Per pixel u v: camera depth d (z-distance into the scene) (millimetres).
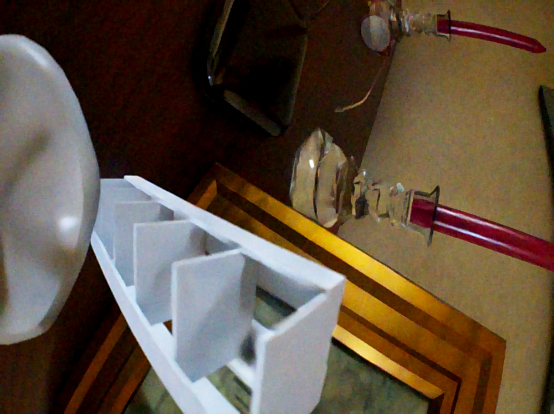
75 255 59
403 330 111
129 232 86
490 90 408
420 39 579
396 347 105
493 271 282
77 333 110
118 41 107
